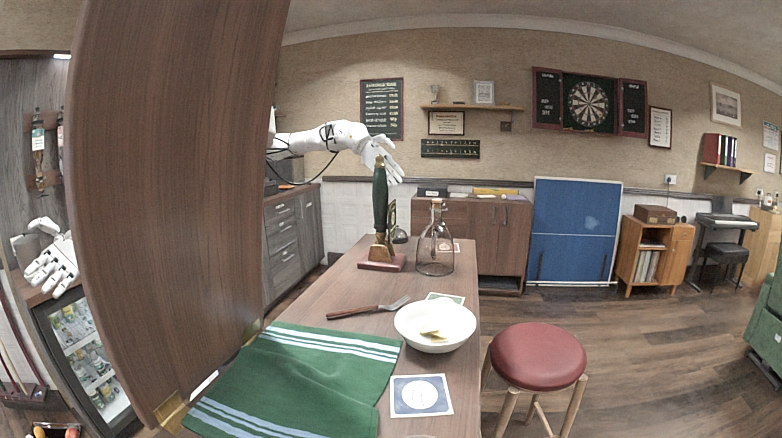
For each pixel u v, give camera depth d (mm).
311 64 2801
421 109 2684
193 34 273
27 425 445
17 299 639
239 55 364
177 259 337
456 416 380
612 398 1224
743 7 778
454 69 2537
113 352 229
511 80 2449
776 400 522
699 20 1279
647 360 1433
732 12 917
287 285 2480
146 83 235
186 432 296
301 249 2717
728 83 1795
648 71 2089
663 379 1223
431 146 2724
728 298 1790
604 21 1952
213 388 395
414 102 2683
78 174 180
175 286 337
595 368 1498
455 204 2386
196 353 385
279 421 354
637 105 2086
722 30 1219
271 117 875
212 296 419
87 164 189
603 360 1552
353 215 3060
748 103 1741
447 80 2574
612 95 2238
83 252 195
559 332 946
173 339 335
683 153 2159
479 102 2471
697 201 2204
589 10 1826
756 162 1847
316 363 492
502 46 2392
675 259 2026
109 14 158
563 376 741
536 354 845
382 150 941
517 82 2441
